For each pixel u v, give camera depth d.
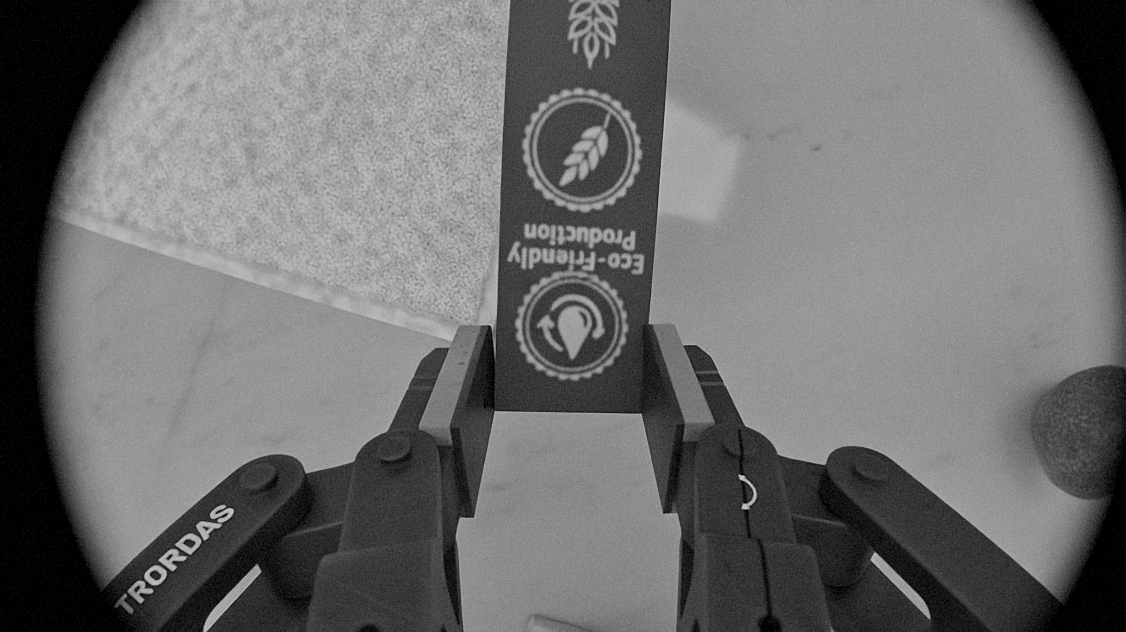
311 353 0.244
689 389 0.086
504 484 0.255
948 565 0.053
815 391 0.253
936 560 0.053
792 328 0.248
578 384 0.110
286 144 0.226
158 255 0.235
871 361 0.251
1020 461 0.262
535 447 0.253
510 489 0.256
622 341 0.110
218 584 0.051
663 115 0.103
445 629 0.052
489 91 0.226
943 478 0.262
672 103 0.232
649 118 0.103
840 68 0.231
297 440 0.250
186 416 0.247
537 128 0.100
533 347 0.107
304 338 0.243
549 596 0.264
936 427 0.257
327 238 0.233
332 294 0.236
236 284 0.238
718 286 0.244
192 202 0.228
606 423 0.252
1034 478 0.264
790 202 0.240
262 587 0.069
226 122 0.224
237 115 0.223
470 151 0.229
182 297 0.238
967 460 0.261
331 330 0.243
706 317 0.246
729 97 0.232
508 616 0.266
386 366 0.246
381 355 0.245
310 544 0.064
